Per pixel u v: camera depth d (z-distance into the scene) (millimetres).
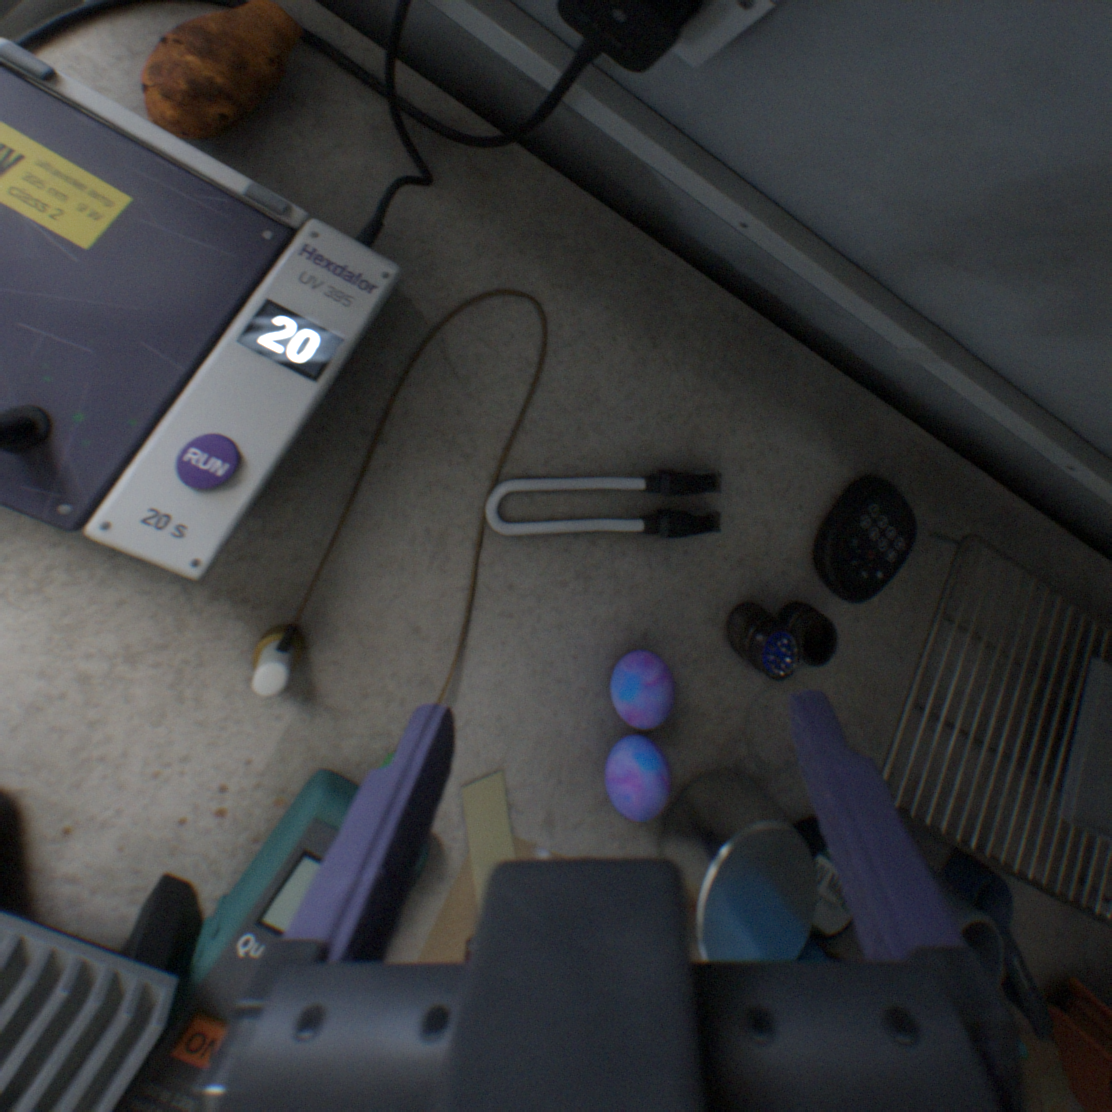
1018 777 436
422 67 391
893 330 339
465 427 336
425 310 337
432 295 339
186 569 217
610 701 344
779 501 398
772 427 403
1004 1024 97
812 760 155
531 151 420
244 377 231
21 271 212
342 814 273
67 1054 203
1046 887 388
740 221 319
